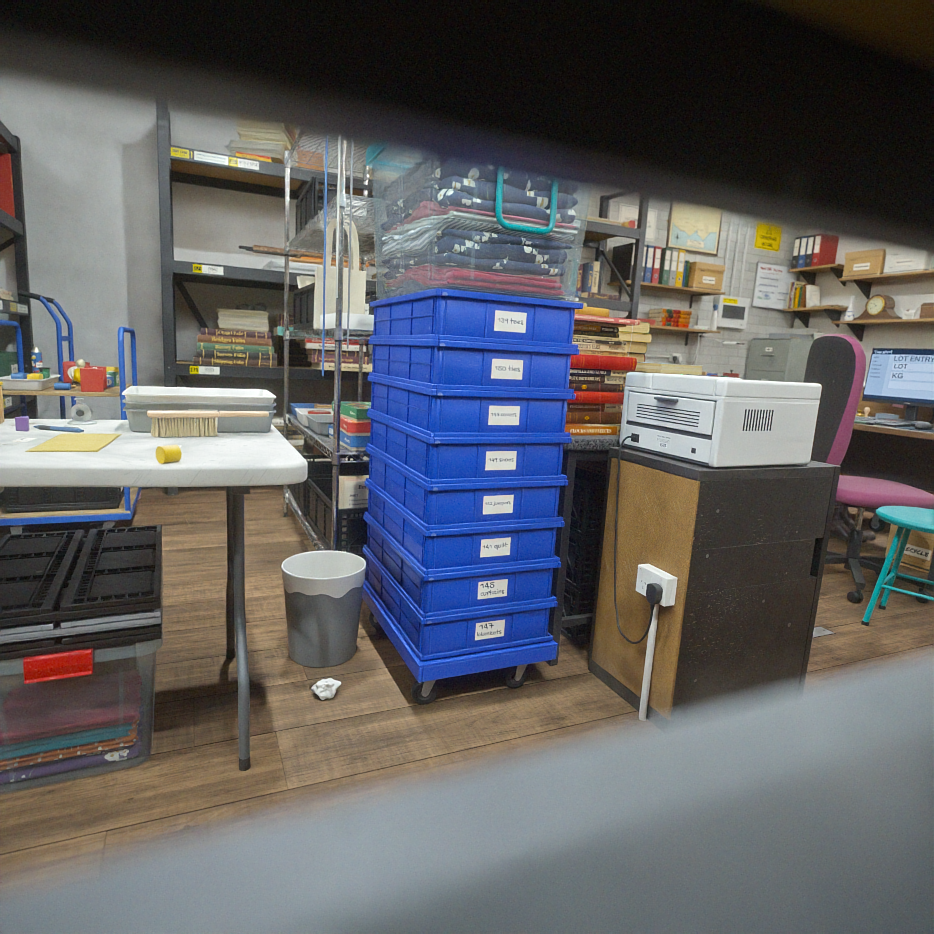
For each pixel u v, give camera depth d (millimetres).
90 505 2874
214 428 1567
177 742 1521
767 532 1678
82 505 2861
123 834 1232
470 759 1520
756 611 1719
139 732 1528
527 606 1747
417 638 1676
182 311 4298
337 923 83
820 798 113
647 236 5710
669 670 1648
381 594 2004
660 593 1608
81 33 94
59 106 3820
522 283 1593
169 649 1973
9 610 1259
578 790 111
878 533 3956
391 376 1835
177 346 4326
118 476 1161
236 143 3808
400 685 1838
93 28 94
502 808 106
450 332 1517
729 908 89
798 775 119
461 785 111
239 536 1454
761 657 1764
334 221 2524
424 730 1626
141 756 1464
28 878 1121
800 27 148
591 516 2087
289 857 93
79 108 3862
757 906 89
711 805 109
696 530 1571
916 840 104
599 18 127
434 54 115
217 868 90
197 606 2302
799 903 90
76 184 3926
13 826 1236
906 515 2415
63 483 1142
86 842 1207
